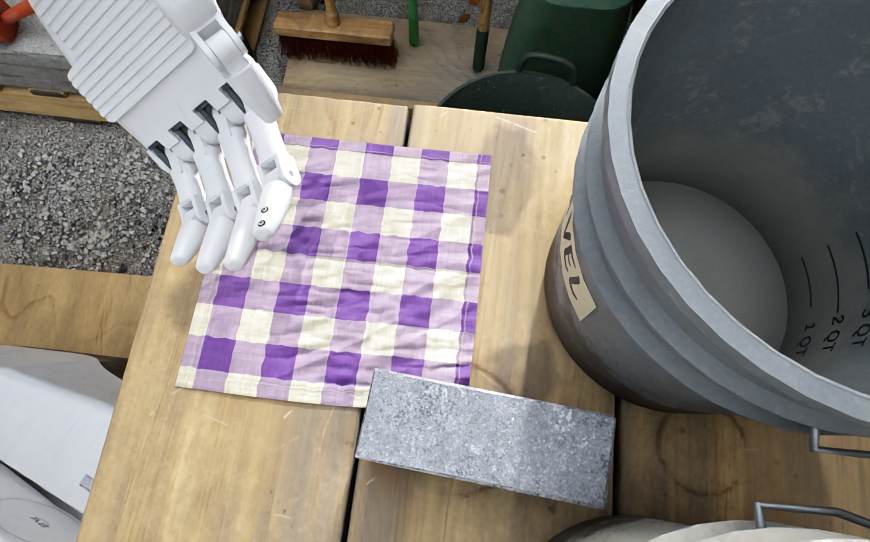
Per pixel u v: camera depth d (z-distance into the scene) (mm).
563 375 438
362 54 1419
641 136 405
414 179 489
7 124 1429
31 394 844
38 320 1266
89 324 1263
